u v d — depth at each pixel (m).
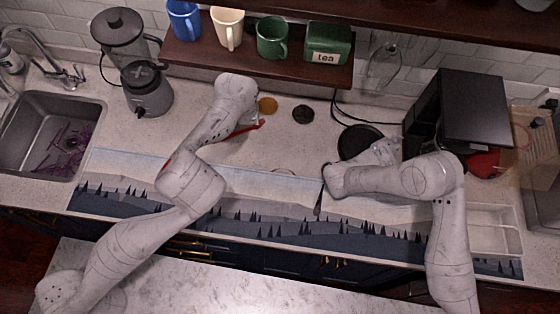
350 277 1.704
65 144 1.411
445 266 0.715
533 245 1.184
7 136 1.279
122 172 1.221
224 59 1.007
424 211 1.214
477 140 0.968
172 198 0.624
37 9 1.186
